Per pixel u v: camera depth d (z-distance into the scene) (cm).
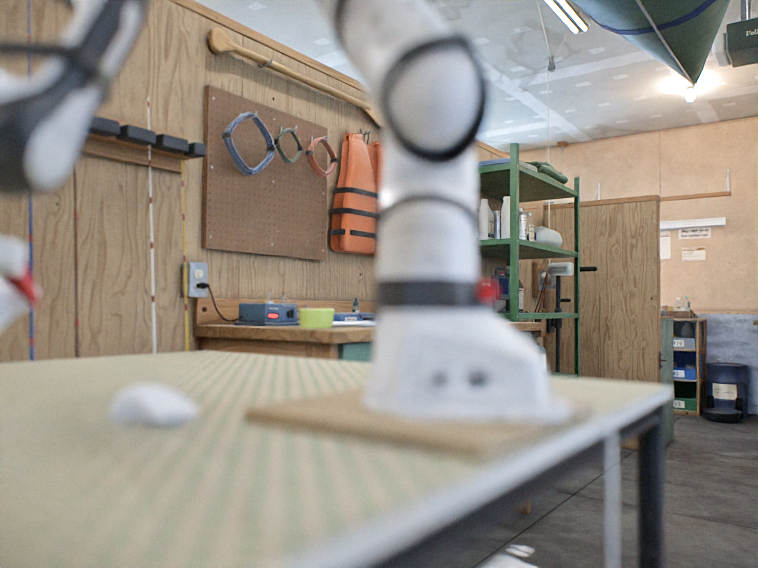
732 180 594.3
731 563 236.6
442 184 69.3
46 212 169.8
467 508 47.0
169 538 33.1
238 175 222.3
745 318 581.6
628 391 94.1
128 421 65.4
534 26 403.4
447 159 68.4
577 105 559.3
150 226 184.4
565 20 379.3
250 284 229.6
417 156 66.9
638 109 568.9
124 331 188.2
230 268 222.0
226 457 50.9
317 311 182.7
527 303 441.5
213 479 44.4
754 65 464.3
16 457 50.2
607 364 437.9
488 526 49.8
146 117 195.2
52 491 41.2
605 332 439.4
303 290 252.8
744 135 589.7
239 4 377.6
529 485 58.1
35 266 167.3
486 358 62.6
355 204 263.1
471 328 63.5
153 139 181.8
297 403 69.0
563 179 385.6
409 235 65.1
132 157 188.7
